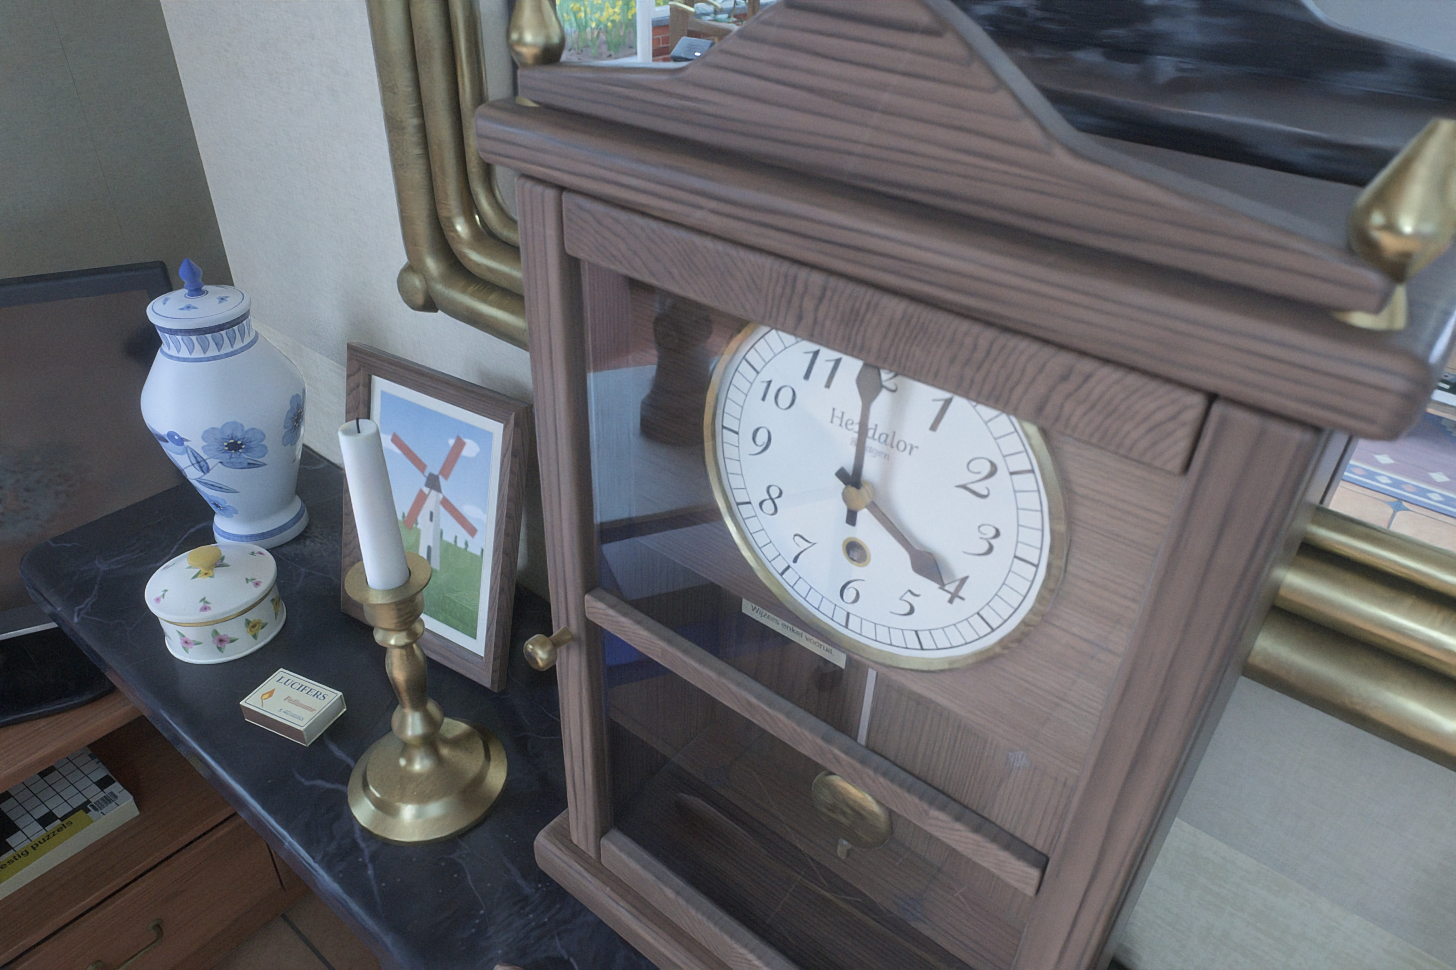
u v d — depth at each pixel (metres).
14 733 1.231
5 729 1.235
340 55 0.659
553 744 0.661
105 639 0.729
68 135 1.392
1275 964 0.485
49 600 0.769
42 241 1.416
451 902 0.562
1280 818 0.447
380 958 0.561
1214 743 0.452
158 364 0.735
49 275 1.084
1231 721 0.442
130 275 1.107
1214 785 0.462
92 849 1.437
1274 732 0.431
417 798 0.595
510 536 0.650
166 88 1.468
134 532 0.837
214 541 0.830
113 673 0.717
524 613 0.769
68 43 1.351
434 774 0.605
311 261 0.803
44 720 1.250
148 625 0.743
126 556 0.810
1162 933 0.524
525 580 0.804
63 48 1.349
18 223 1.385
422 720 0.589
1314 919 0.460
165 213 1.533
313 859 0.584
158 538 0.831
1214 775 0.460
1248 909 0.482
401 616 0.537
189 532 0.839
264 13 0.696
